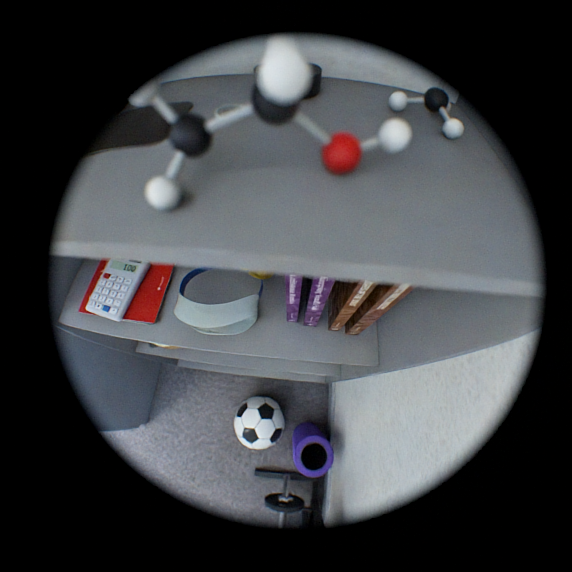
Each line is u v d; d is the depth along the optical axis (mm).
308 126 101
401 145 106
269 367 711
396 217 112
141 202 113
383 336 399
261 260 101
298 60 56
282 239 103
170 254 103
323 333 426
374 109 173
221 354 725
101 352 687
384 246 103
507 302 150
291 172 126
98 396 655
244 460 909
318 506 745
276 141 141
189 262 109
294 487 863
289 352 407
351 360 404
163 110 87
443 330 231
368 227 108
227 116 95
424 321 271
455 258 101
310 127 102
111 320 421
